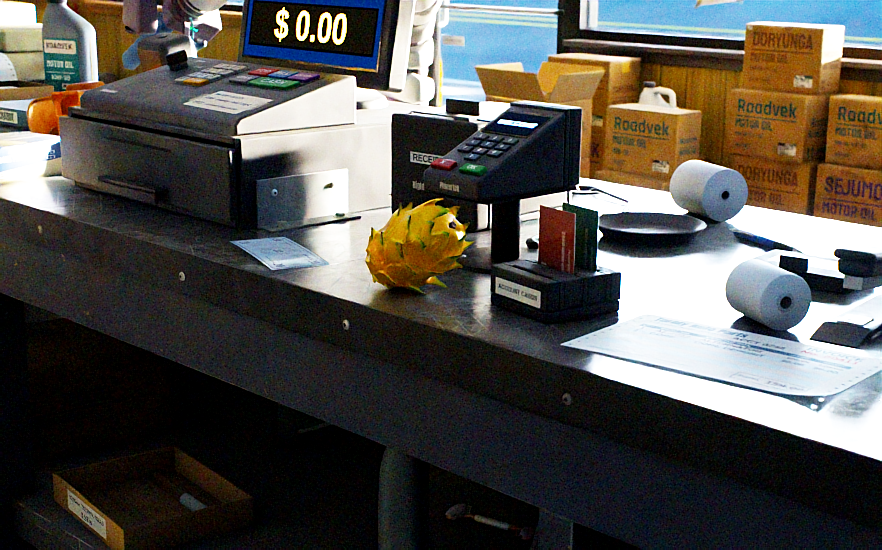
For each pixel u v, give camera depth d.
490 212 1.678
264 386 1.492
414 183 1.716
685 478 1.087
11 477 2.116
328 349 1.398
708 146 5.749
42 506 2.094
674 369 1.147
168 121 1.763
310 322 1.403
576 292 1.287
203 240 1.614
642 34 5.973
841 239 1.662
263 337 1.478
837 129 5.029
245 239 1.623
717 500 1.068
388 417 1.346
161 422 2.393
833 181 5.030
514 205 1.495
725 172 1.743
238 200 1.665
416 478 1.779
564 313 1.284
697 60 5.705
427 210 1.357
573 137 1.500
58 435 2.277
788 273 1.254
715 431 1.050
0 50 2.910
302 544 1.969
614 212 1.812
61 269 1.783
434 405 1.293
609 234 1.633
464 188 1.429
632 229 1.681
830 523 0.997
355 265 1.500
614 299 1.316
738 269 1.297
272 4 1.999
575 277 1.288
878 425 1.021
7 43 2.900
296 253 1.545
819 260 1.472
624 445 1.128
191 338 1.583
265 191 1.679
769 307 1.254
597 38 6.157
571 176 1.510
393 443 1.346
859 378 1.128
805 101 5.025
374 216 1.767
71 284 1.770
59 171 2.045
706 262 1.534
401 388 1.324
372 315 1.328
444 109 1.763
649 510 1.120
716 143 5.718
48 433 2.266
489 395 1.227
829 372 1.141
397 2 1.816
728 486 1.058
